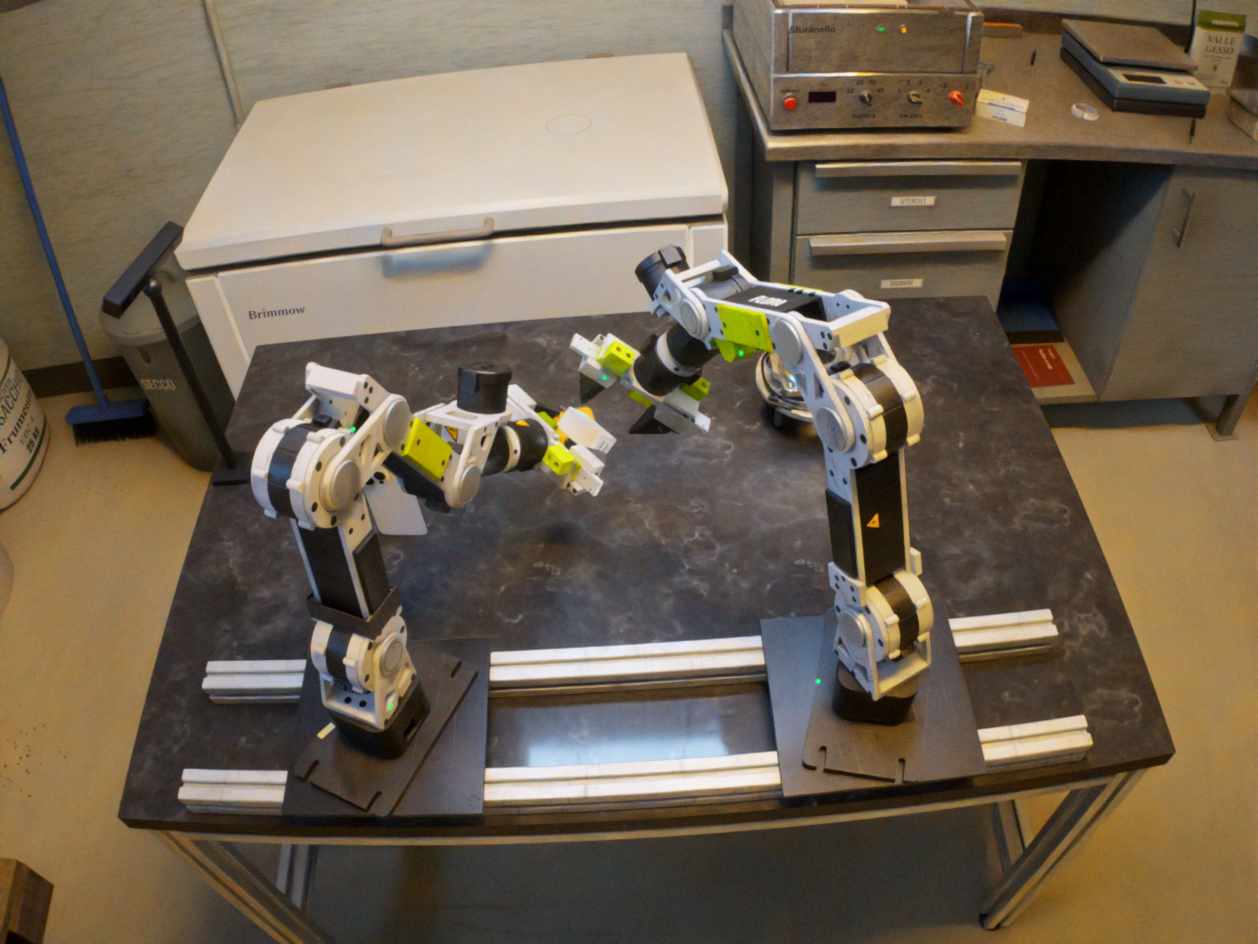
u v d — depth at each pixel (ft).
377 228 5.329
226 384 7.535
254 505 4.517
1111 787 3.559
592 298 5.789
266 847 5.753
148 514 7.813
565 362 5.061
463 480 3.333
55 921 5.348
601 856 5.640
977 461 4.404
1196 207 5.772
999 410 4.624
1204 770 5.566
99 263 7.935
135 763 3.583
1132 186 6.159
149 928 5.349
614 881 5.525
